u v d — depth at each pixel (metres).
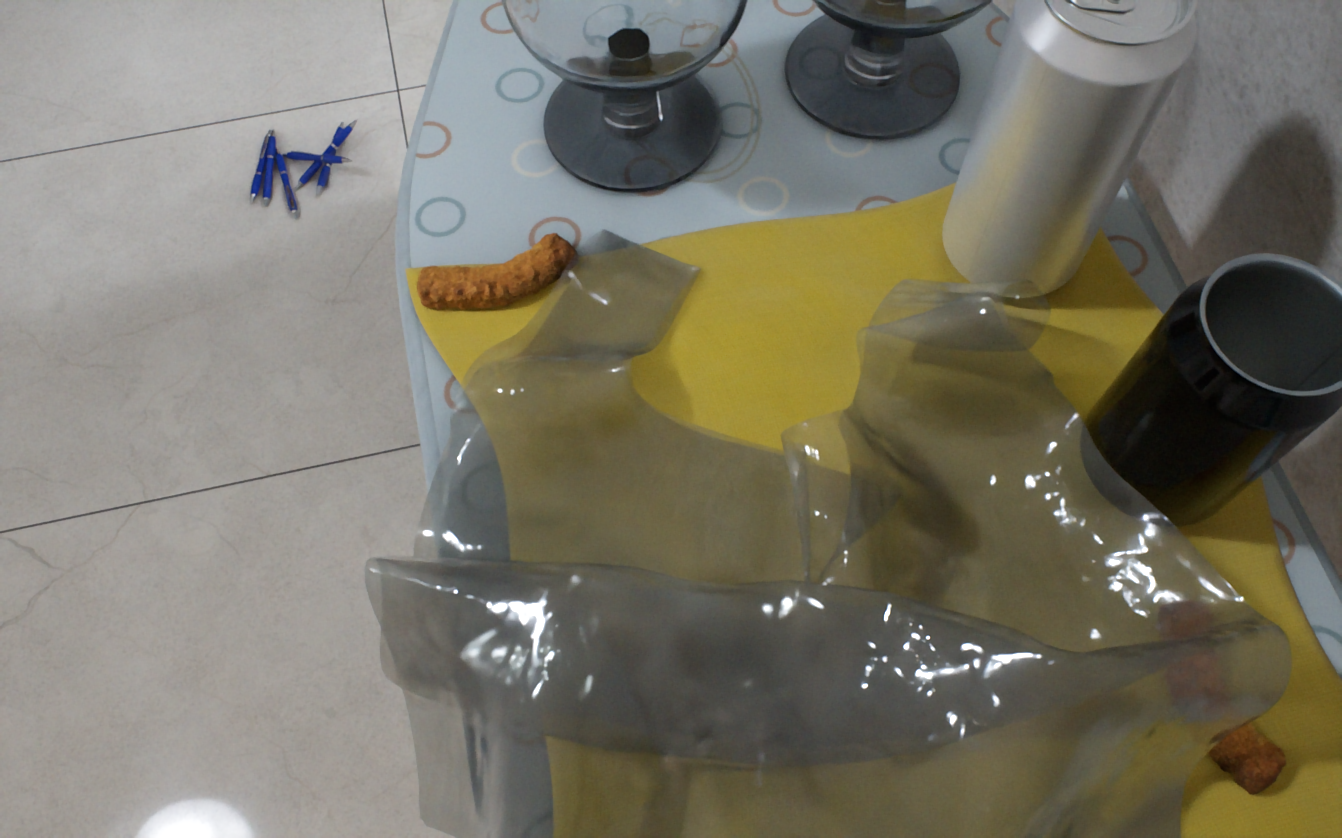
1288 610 0.467
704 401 0.514
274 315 1.550
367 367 1.512
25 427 1.475
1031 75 0.423
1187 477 0.435
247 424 1.474
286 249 1.599
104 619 1.357
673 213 0.562
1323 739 0.444
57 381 1.505
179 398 1.492
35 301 1.562
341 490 1.431
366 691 1.316
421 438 0.514
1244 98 0.532
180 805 1.260
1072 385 0.516
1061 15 0.403
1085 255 0.548
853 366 0.521
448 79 0.603
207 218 1.624
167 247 1.602
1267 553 0.479
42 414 1.483
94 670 1.330
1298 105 0.498
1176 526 0.475
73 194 1.645
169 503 1.425
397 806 1.258
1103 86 0.409
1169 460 0.433
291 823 1.251
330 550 1.395
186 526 1.411
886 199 0.565
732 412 0.511
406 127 1.697
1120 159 0.448
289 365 1.514
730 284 0.542
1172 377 0.407
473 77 0.603
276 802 1.261
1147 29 0.406
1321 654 0.459
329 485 1.435
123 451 1.458
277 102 1.721
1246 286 0.431
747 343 0.527
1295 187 0.511
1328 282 0.401
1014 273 0.511
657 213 0.562
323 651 1.338
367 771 1.276
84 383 1.504
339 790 1.266
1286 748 0.443
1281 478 0.497
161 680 1.324
